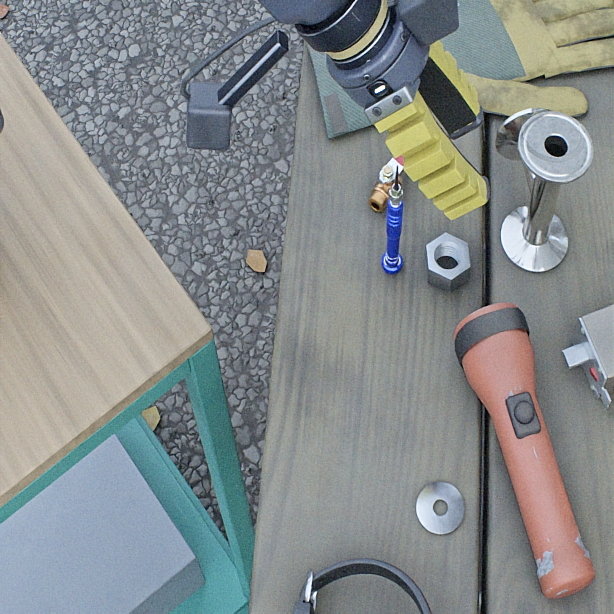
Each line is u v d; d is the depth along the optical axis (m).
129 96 1.946
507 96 0.819
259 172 1.862
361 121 0.818
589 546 0.675
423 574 0.673
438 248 0.760
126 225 0.861
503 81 0.828
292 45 1.986
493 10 0.855
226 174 1.863
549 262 0.762
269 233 1.808
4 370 0.808
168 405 1.677
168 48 1.995
